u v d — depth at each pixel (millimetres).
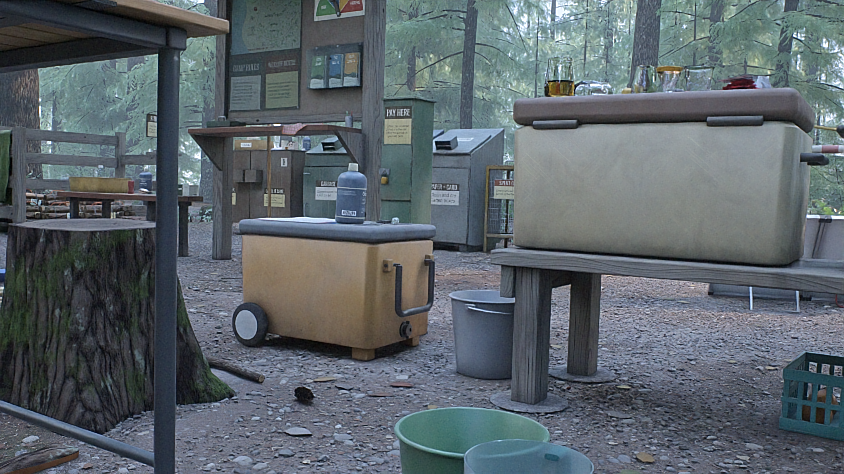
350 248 2366
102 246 1711
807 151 1864
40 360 1717
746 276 1628
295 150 8001
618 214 1864
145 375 1806
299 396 1920
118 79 28951
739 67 20123
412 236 2515
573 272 2277
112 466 1436
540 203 1976
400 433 1075
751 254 1700
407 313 2427
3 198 7295
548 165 1958
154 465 784
